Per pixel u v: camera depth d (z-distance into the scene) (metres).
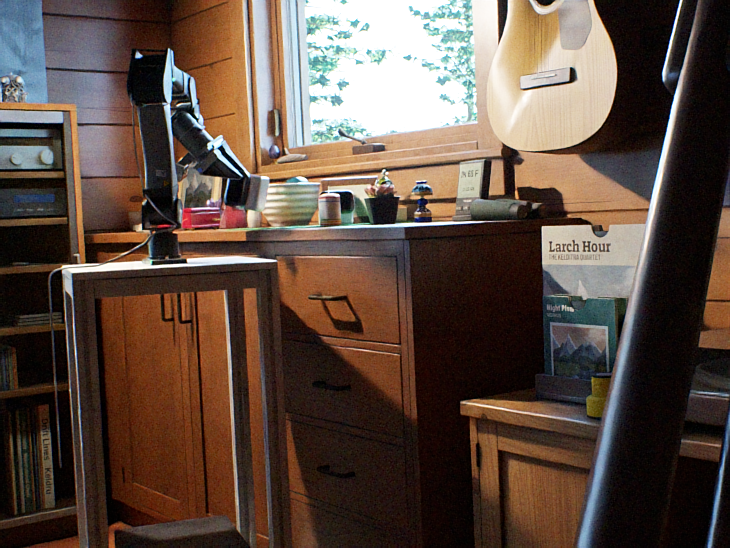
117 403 3.400
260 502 2.737
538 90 2.301
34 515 3.261
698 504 1.868
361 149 3.167
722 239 2.165
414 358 2.179
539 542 1.992
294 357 2.542
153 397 3.203
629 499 0.438
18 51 3.372
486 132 2.662
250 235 2.629
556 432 1.906
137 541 2.406
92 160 3.848
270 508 2.285
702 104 0.489
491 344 2.303
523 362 2.361
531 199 2.583
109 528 3.431
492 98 2.417
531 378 2.377
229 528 2.478
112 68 3.885
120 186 3.913
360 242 2.299
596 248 2.070
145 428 3.264
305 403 2.518
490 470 2.073
